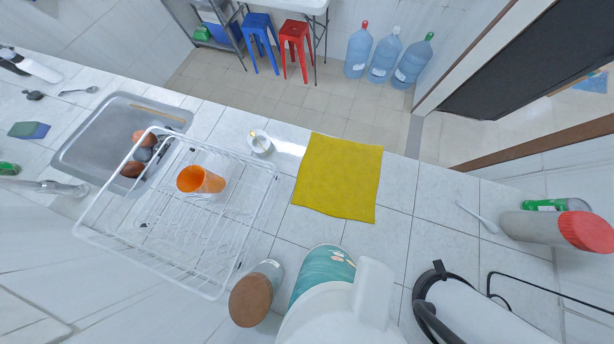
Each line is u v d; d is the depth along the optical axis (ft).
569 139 1.381
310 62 6.064
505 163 1.864
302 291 0.628
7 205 1.367
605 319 0.997
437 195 1.460
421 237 1.351
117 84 2.016
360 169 1.547
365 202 1.445
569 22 2.642
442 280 1.145
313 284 0.630
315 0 3.318
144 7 4.801
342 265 0.809
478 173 2.166
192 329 0.873
